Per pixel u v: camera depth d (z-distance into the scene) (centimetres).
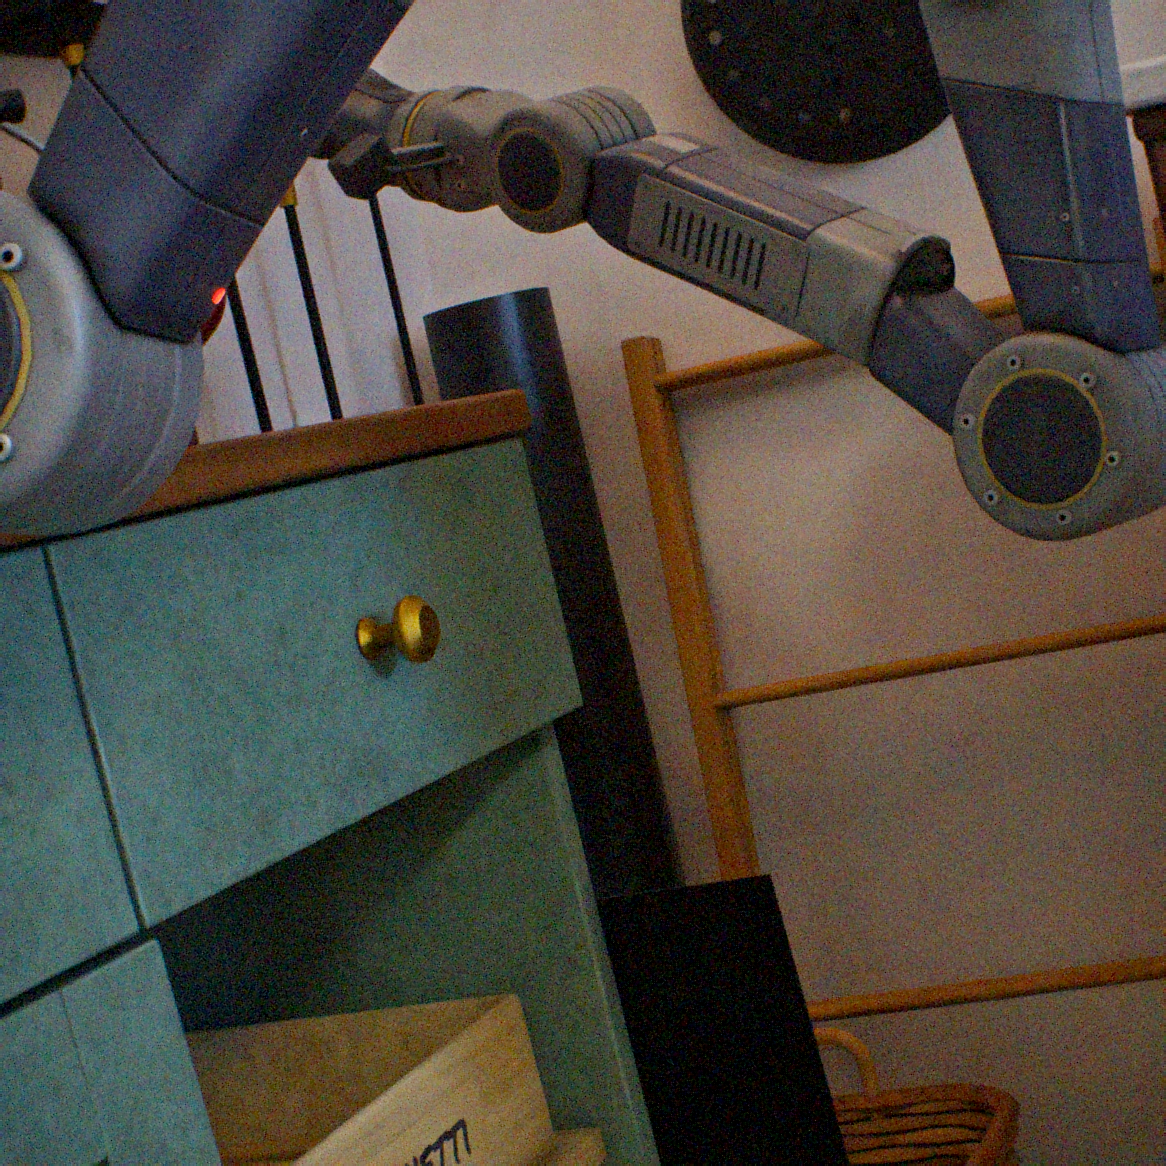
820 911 186.3
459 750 100.0
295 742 87.5
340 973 119.5
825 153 170.6
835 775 183.5
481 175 109.7
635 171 104.2
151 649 79.5
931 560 177.1
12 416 54.4
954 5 92.9
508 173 107.7
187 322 59.3
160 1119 75.3
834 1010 177.4
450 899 116.2
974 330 99.9
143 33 54.2
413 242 184.8
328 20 55.1
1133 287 95.4
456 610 101.9
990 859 180.4
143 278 55.4
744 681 184.5
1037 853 178.9
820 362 176.8
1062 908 179.1
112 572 78.0
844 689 181.7
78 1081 71.6
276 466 88.6
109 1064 73.3
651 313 180.8
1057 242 93.2
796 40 165.5
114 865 75.4
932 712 179.6
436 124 110.4
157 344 58.5
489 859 114.9
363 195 103.8
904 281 99.6
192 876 79.6
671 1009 116.0
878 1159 170.9
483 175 109.6
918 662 172.2
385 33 58.7
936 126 169.4
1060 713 176.0
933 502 176.0
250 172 56.9
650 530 184.6
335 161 103.8
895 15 162.6
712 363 176.0
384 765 93.7
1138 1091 180.0
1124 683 173.7
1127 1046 179.6
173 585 81.4
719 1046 115.8
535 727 107.5
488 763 113.8
